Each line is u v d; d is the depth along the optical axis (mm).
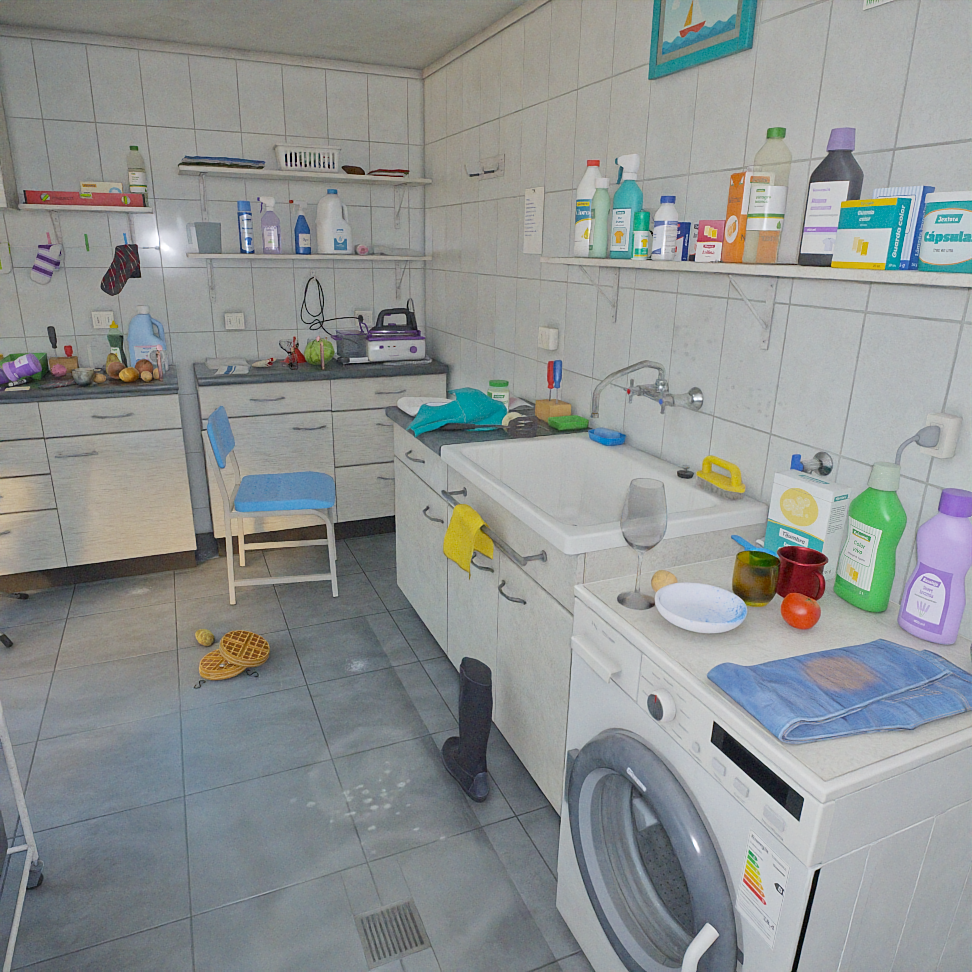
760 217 1434
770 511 1463
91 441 2976
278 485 3158
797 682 1028
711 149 1780
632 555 1595
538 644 1766
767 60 1587
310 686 2483
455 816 1924
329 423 3453
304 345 3701
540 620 1741
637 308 2137
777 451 1693
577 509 2366
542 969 1513
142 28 2882
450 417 2415
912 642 1180
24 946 1531
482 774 1945
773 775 928
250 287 3514
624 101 2080
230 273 3459
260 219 3439
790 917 934
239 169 3111
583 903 1495
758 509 1710
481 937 1582
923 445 1281
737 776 995
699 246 1700
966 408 1270
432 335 3837
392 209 3670
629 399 2036
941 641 1168
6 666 2554
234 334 3550
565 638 1630
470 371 3399
